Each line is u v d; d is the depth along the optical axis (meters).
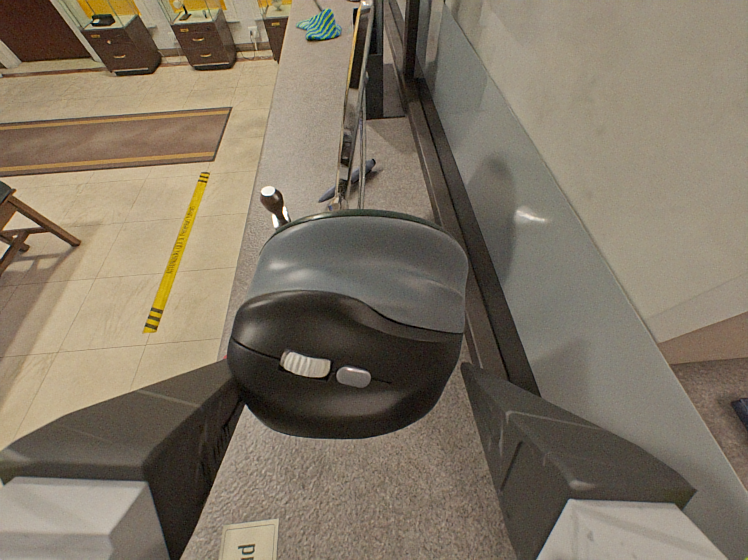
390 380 0.095
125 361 1.347
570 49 0.261
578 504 0.053
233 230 1.762
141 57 2.761
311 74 0.676
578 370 0.217
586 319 0.205
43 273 1.631
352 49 0.163
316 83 0.652
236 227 1.774
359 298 0.087
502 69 0.381
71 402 1.257
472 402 0.100
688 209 0.177
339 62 0.705
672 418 0.150
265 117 2.426
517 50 0.344
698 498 0.141
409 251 0.099
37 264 1.666
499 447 0.080
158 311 1.480
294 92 0.633
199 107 2.543
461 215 0.400
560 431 0.069
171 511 0.057
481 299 0.324
